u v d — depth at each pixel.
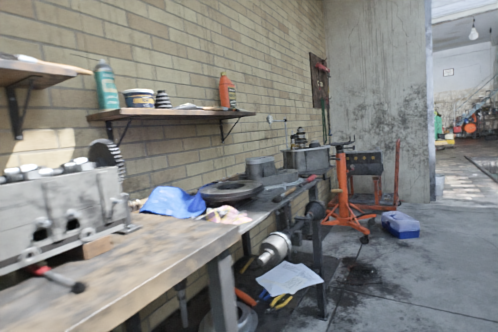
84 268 0.455
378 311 1.531
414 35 3.140
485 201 3.192
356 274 1.926
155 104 1.132
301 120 2.799
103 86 0.928
